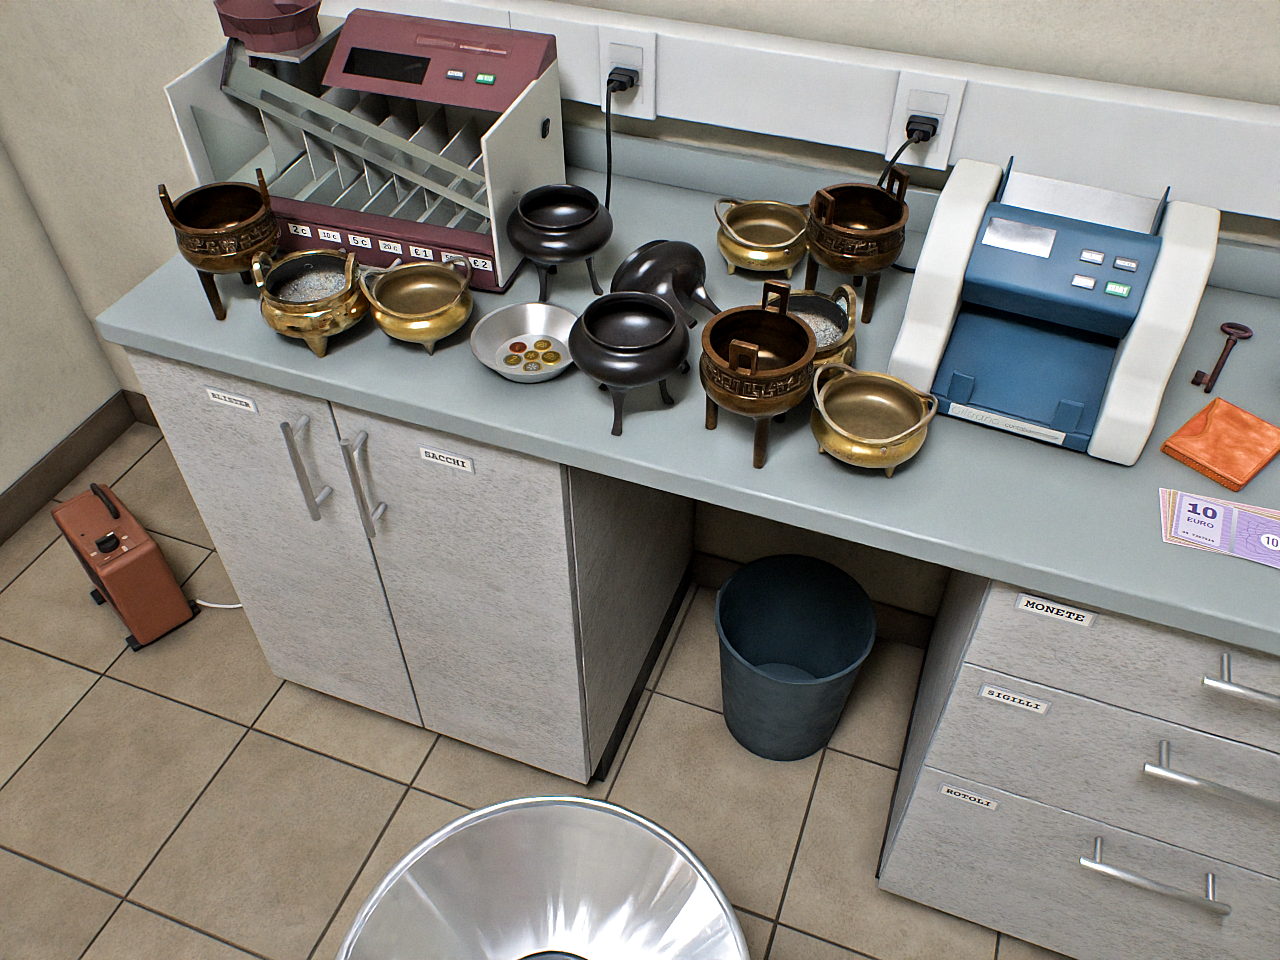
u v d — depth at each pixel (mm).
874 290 1226
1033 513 1040
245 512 1500
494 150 1178
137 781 1818
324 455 1329
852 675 1670
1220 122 1151
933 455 1100
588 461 1121
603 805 1056
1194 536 1015
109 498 1969
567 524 1257
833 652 1879
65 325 2224
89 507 1953
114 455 2398
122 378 2389
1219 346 1229
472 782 1814
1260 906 1264
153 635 1996
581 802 1059
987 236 1063
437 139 1397
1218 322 1262
